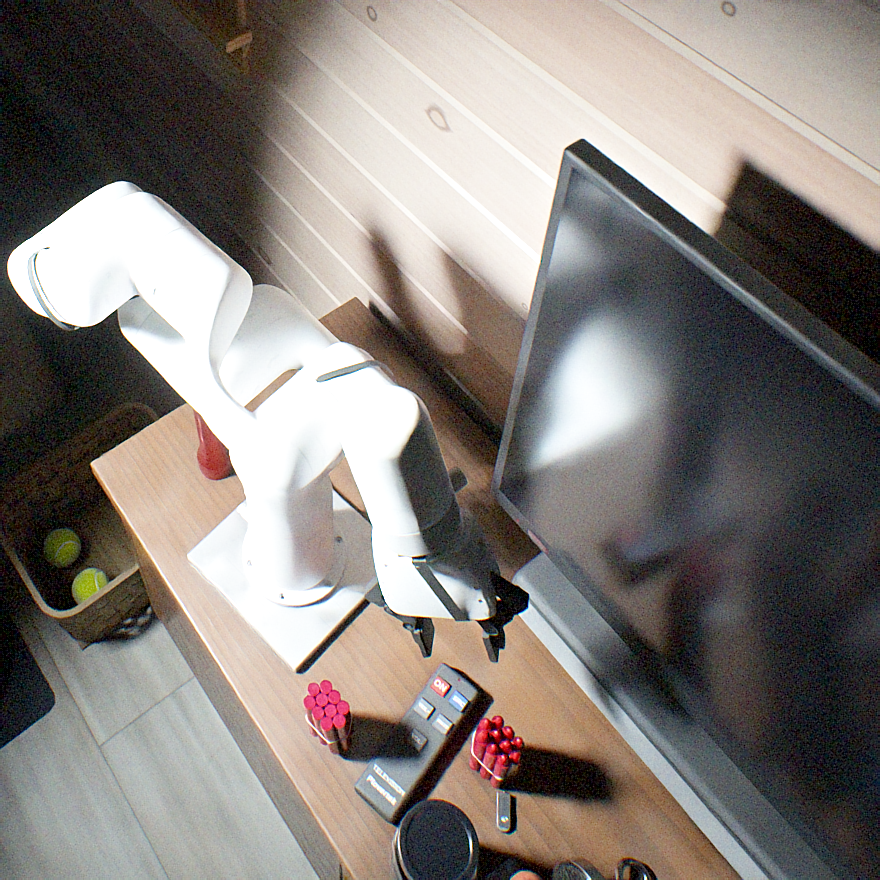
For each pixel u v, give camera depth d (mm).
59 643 1865
